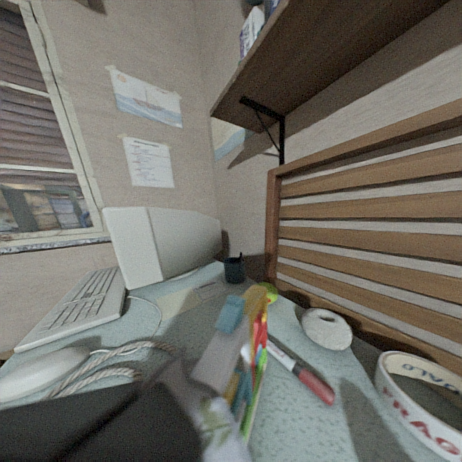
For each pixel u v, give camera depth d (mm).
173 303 381
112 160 633
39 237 581
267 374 204
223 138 725
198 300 388
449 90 220
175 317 329
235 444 70
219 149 776
